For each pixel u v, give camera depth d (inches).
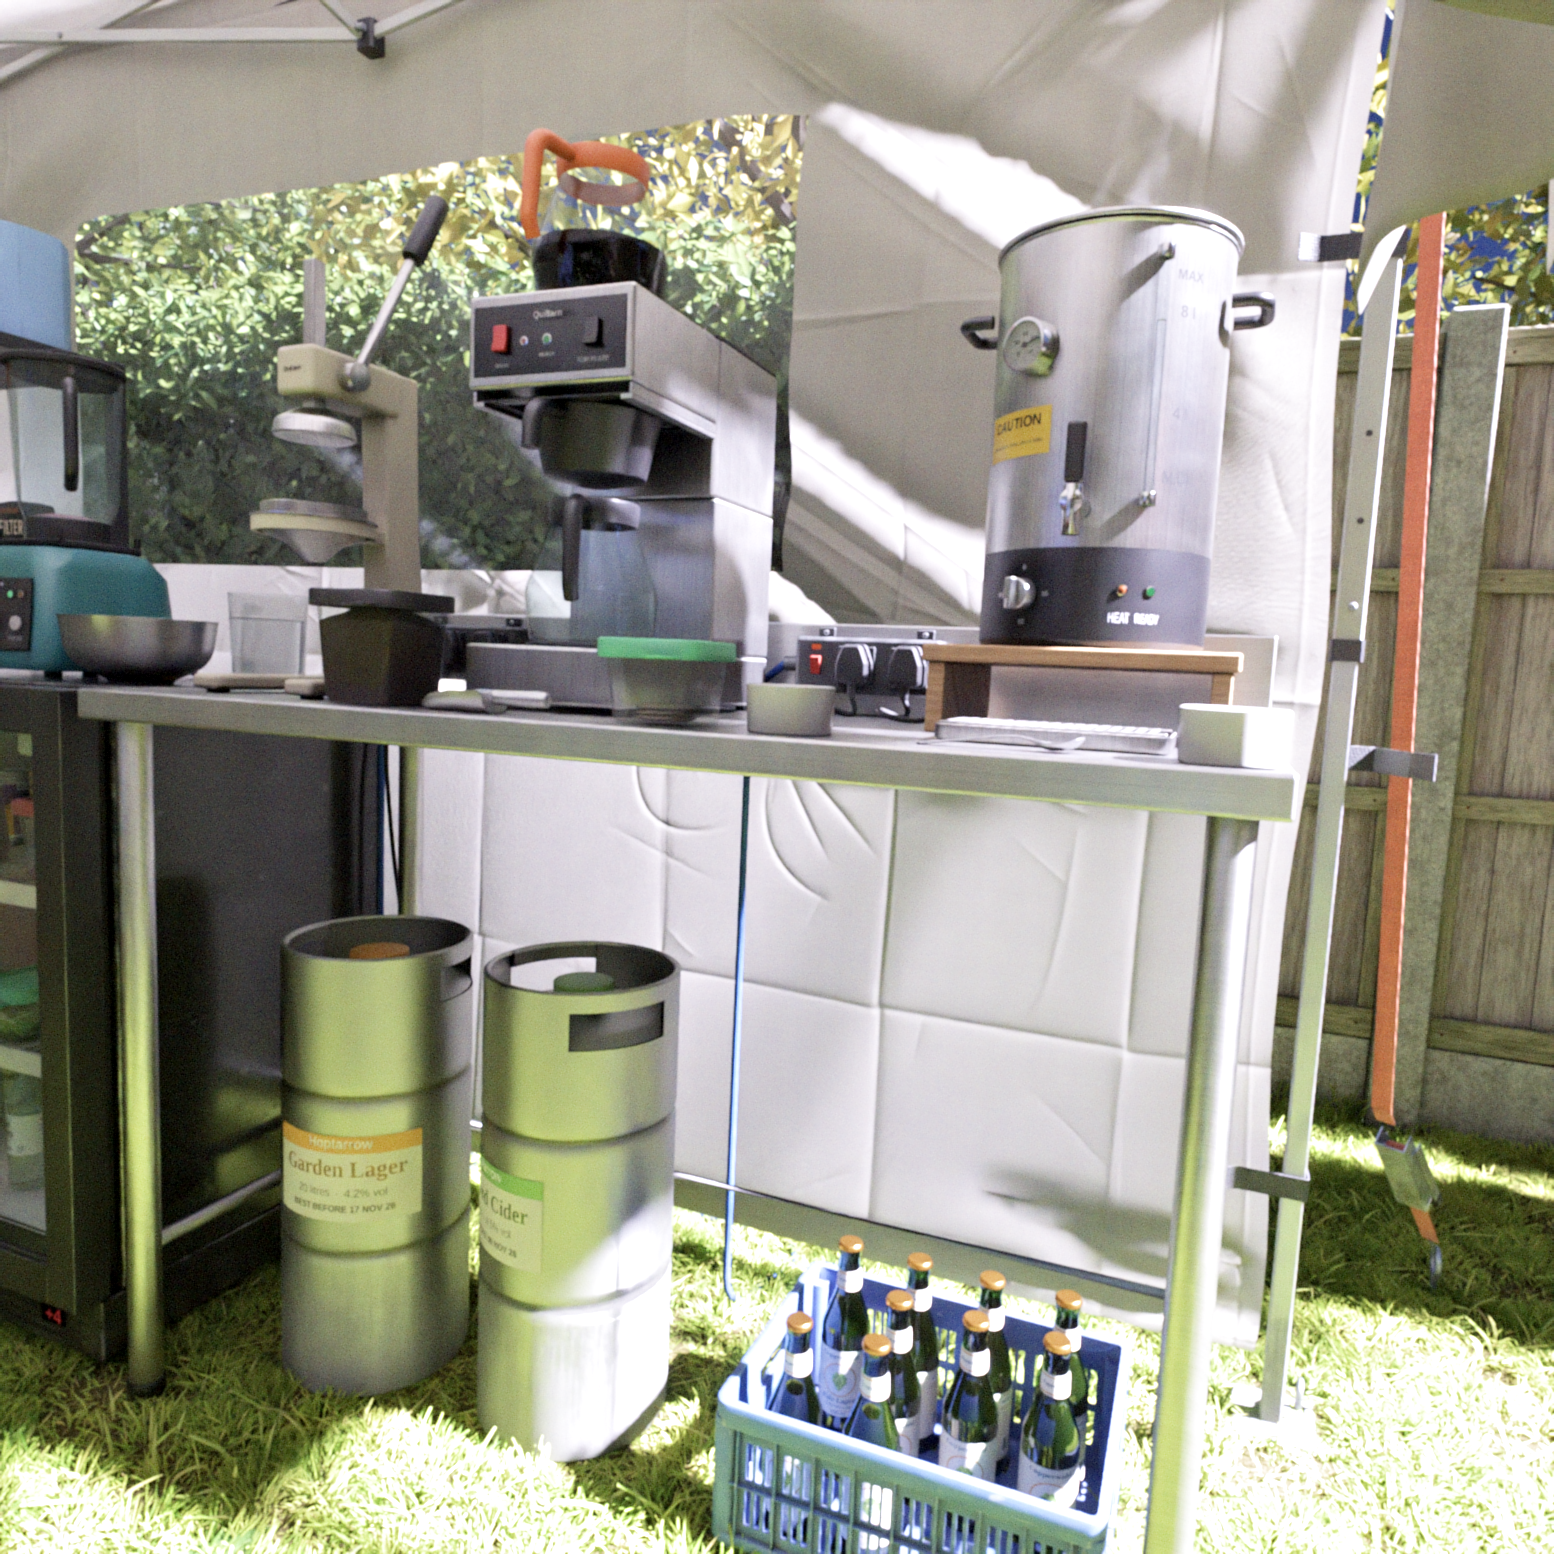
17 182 81.62
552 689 44.01
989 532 43.62
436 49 67.94
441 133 68.36
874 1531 41.97
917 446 58.14
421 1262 53.46
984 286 56.92
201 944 56.07
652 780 67.16
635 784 67.71
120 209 78.81
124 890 48.75
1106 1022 56.84
